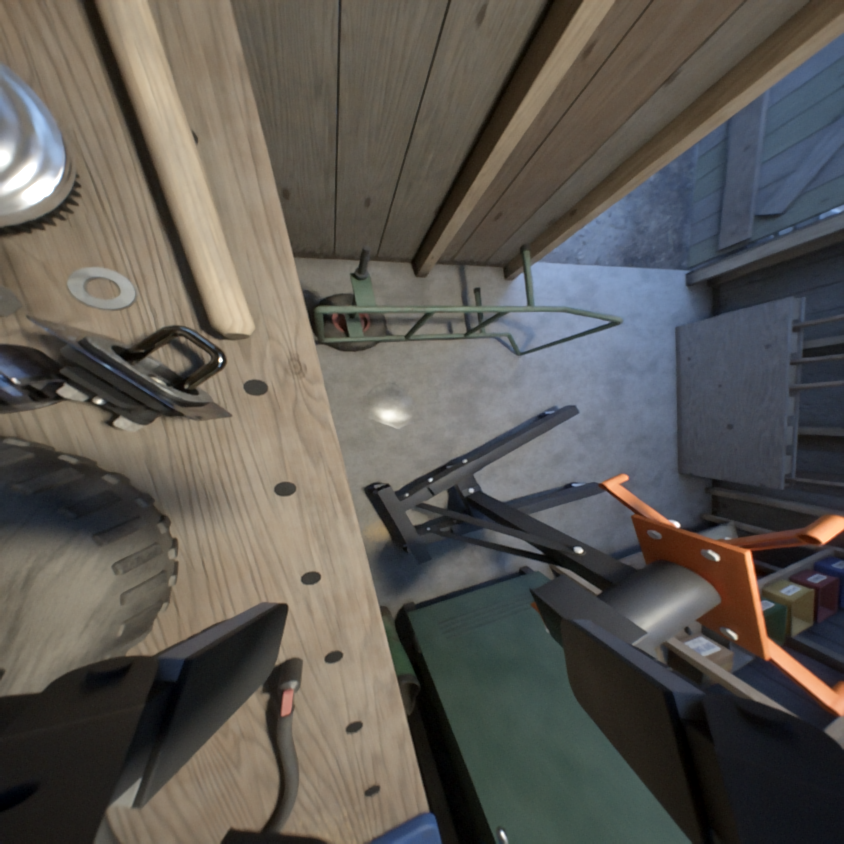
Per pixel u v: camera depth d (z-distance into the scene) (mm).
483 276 1188
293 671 252
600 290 1380
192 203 183
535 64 450
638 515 563
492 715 756
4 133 143
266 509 244
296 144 573
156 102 172
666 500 1715
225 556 239
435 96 512
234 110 206
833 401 1320
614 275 1395
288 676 247
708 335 1441
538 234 990
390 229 875
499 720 742
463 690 830
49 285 187
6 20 169
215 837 264
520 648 947
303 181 664
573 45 415
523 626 1036
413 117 545
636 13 427
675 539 504
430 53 448
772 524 1610
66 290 190
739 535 1762
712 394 1481
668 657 1031
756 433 1360
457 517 906
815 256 1275
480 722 742
